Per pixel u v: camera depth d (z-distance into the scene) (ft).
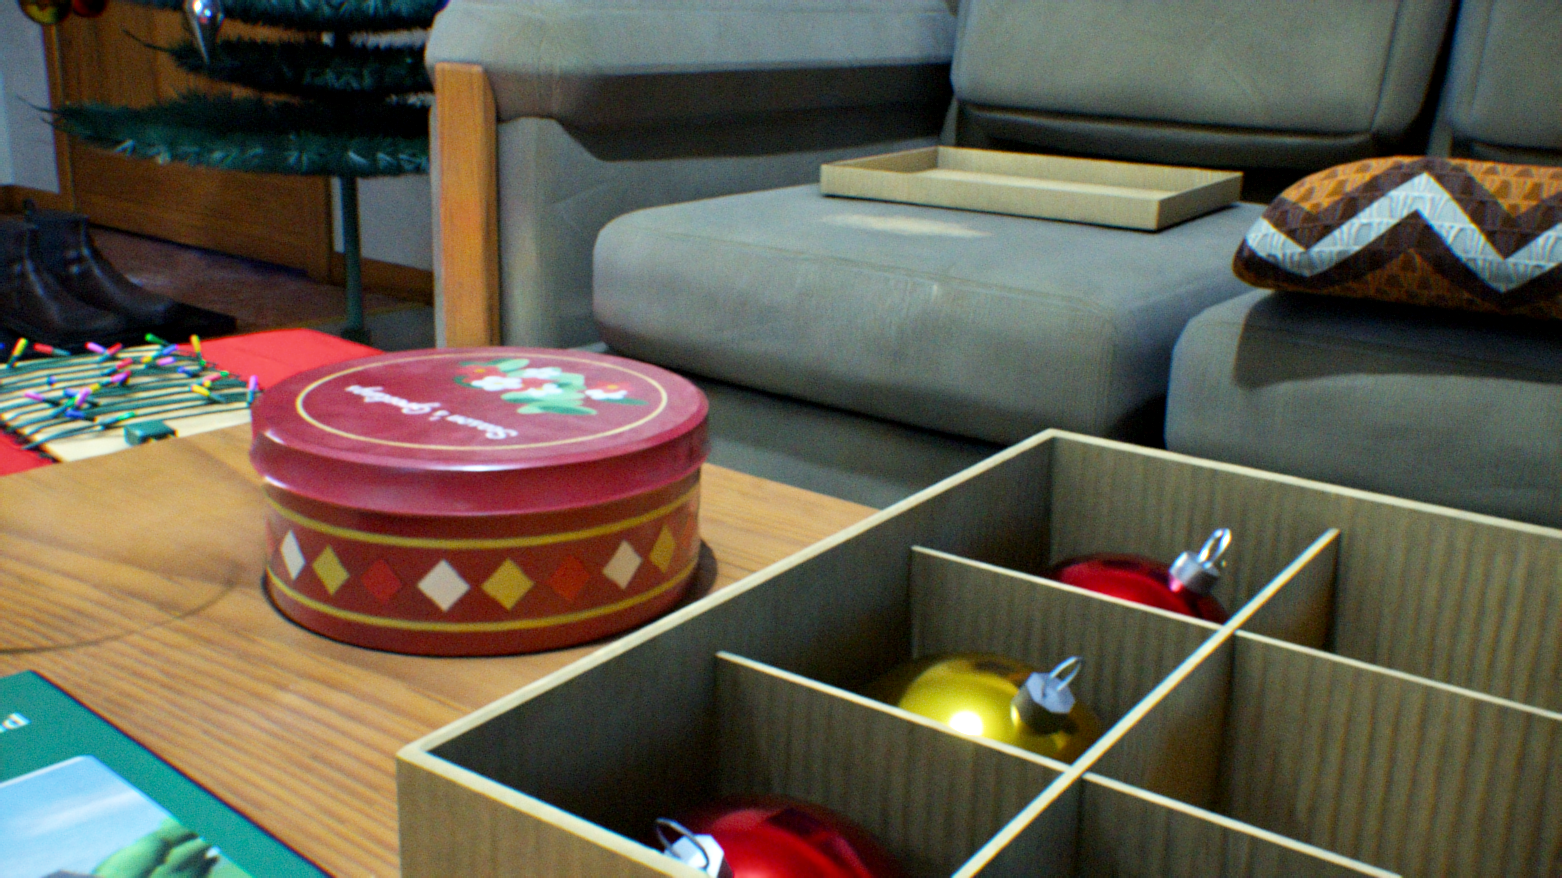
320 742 1.331
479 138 4.365
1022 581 1.095
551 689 0.827
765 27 4.913
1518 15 4.381
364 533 1.477
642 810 0.920
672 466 1.565
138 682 1.432
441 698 1.418
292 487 1.500
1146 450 1.286
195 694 1.411
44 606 1.593
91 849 1.071
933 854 0.888
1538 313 2.828
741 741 0.955
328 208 10.257
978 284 3.558
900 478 3.865
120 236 11.905
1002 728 0.942
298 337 4.646
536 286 4.487
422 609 1.487
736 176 5.044
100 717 1.263
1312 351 3.080
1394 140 4.745
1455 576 1.163
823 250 3.836
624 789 0.901
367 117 7.730
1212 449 3.228
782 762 0.940
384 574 1.483
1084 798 0.821
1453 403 2.909
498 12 4.320
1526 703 1.154
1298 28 4.731
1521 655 1.148
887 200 4.431
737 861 0.770
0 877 1.037
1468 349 2.951
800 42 5.039
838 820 0.820
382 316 9.485
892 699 0.980
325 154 6.102
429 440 1.503
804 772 0.931
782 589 1.005
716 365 4.055
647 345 4.196
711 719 0.964
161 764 1.190
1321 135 4.781
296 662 1.482
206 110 7.654
